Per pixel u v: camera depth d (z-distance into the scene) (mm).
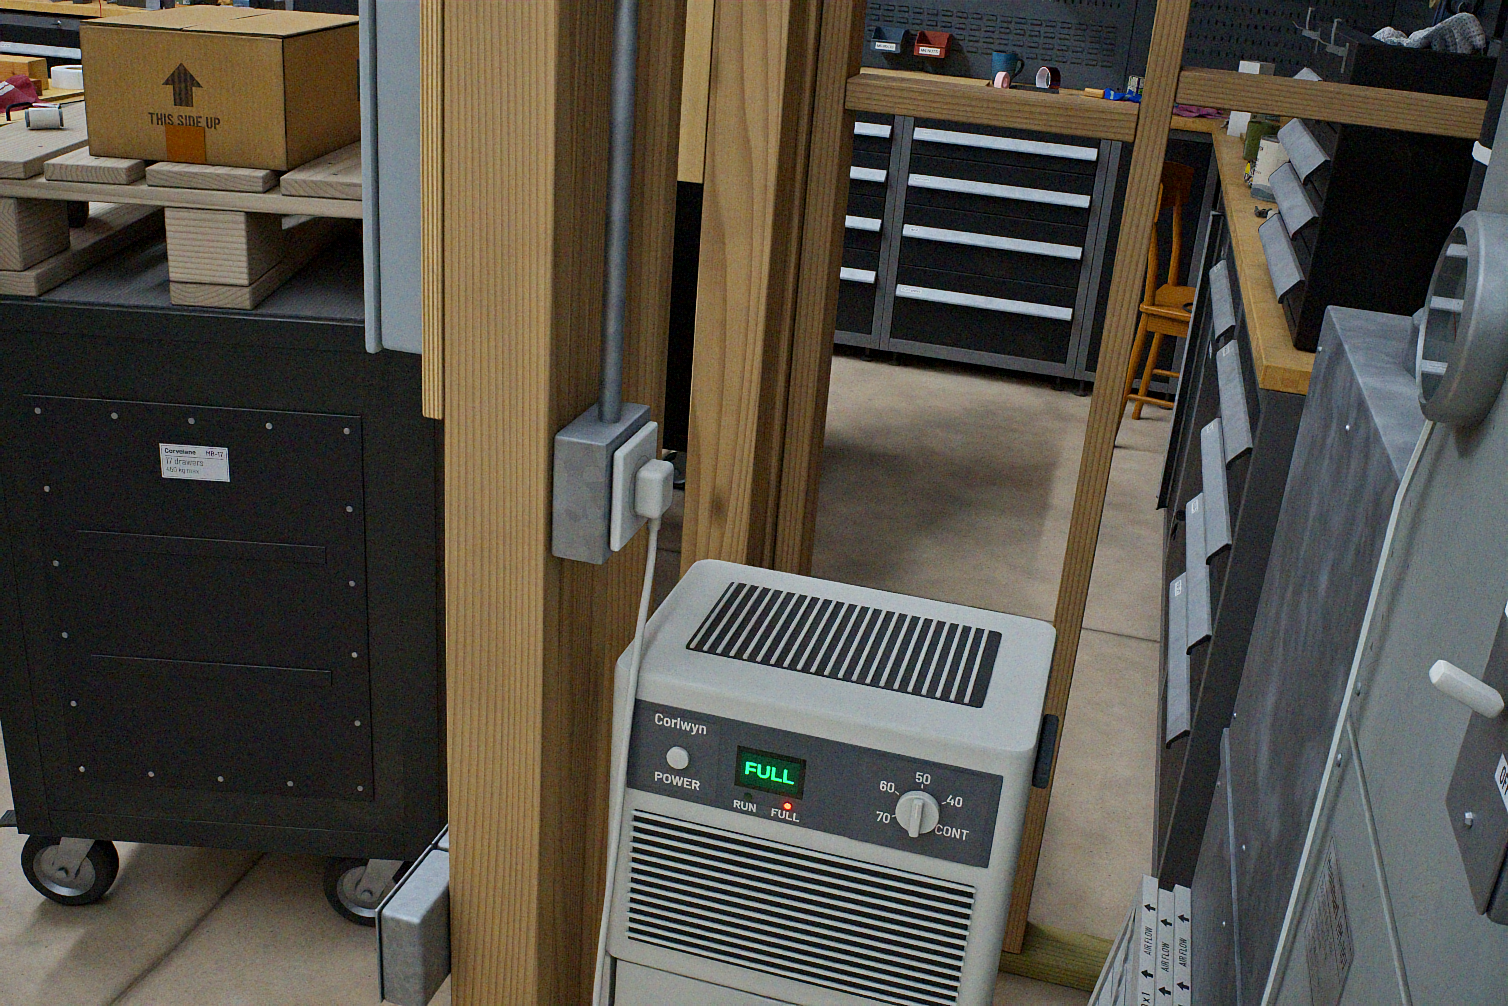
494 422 1110
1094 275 4696
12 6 5416
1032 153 4615
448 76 1021
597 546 1130
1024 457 4252
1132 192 1700
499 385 1097
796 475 1945
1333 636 1088
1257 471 1895
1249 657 1546
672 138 1267
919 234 4779
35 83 4042
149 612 1852
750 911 1256
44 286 1719
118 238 1926
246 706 1906
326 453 1770
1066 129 1695
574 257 1091
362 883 2081
